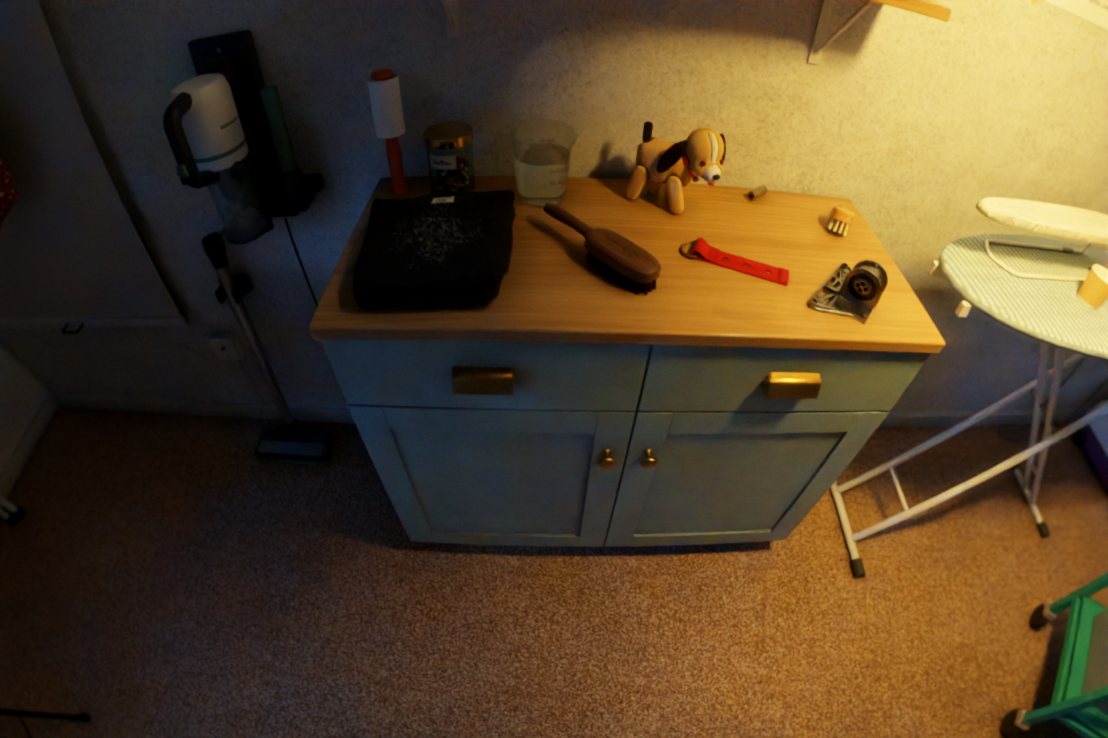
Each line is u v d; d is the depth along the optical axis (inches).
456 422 34.15
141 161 35.72
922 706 40.53
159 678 39.91
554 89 34.00
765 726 40.72
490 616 47.71
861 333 28.31
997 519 54.09
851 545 51.80
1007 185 37.20
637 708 42.22
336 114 34.67
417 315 28.00
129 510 51.60
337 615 46.64
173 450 57.68
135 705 37.66
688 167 32.62
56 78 28.03
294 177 35.32
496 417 33.72
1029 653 42.55
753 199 37.21
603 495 41.41
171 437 58.92
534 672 44.30
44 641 39.63
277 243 42.93
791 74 32.45
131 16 27.04
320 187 38.24
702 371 30.49
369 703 41.36
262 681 41.47
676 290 30.02
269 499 54.48
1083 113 31.02
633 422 34.80
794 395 30.74
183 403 59.58
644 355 29.48
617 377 30.85
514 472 39.27
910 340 28.12
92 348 52.43
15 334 50.19
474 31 30.84
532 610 48.29
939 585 49.01
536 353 29.34
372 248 28.75
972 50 29.25
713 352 29.30
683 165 32.80
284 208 39.48
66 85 28.62
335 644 44.72
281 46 30.51
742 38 30.85
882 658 44.23
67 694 36.67
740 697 42.65
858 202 39.89
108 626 42.31
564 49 31.88
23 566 44.64
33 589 43.12
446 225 29.37
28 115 29.65
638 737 40.47
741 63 32.16
